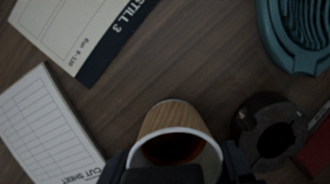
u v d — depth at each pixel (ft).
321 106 0.624
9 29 0.567
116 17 0.552
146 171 0.279
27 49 0.587
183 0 0.542
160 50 0.584
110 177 0.414
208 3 0.542
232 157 0.417
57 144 0.654
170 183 0.250
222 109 0.632
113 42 0.573
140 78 0.609
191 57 0.588
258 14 0.523
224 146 0.466
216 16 0.552
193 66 0.595
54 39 0.571
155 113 0.540
